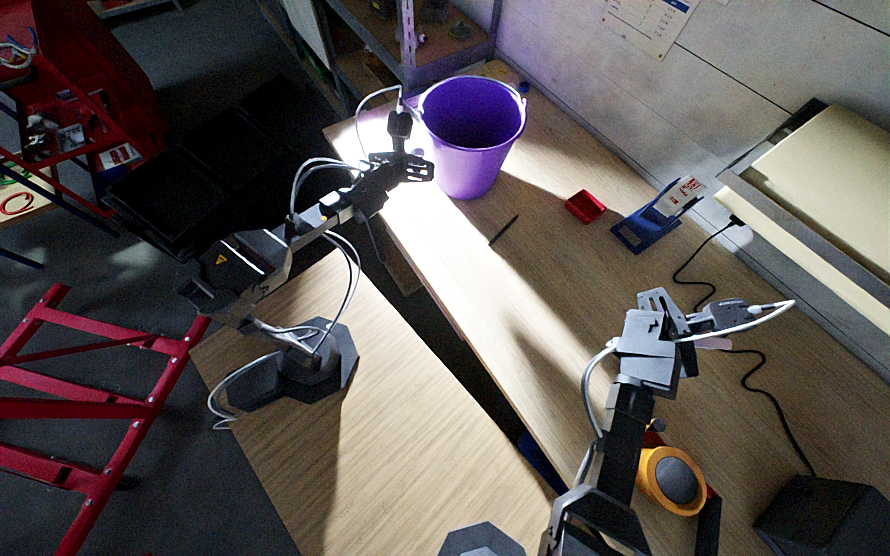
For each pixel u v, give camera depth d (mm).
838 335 744
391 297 1729
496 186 932
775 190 572
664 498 561
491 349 723
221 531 1276
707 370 711
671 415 669
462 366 1577
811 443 651
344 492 673
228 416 690
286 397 752
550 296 783
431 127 835
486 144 925
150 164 1316
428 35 1170
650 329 436
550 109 1085
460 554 625
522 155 988
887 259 496
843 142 495
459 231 861
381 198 566
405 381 773
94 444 1400
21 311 1656
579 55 939
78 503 1307
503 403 1506
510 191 925
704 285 804
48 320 1506
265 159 1524
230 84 2481
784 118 640
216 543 1259
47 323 1631
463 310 762
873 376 713
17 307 1665
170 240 1246
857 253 523
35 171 1444
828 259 539
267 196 1820
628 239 829
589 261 828
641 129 893
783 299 791
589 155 994
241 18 2887
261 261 443
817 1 539
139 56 2614
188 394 1496
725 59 671
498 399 1513
